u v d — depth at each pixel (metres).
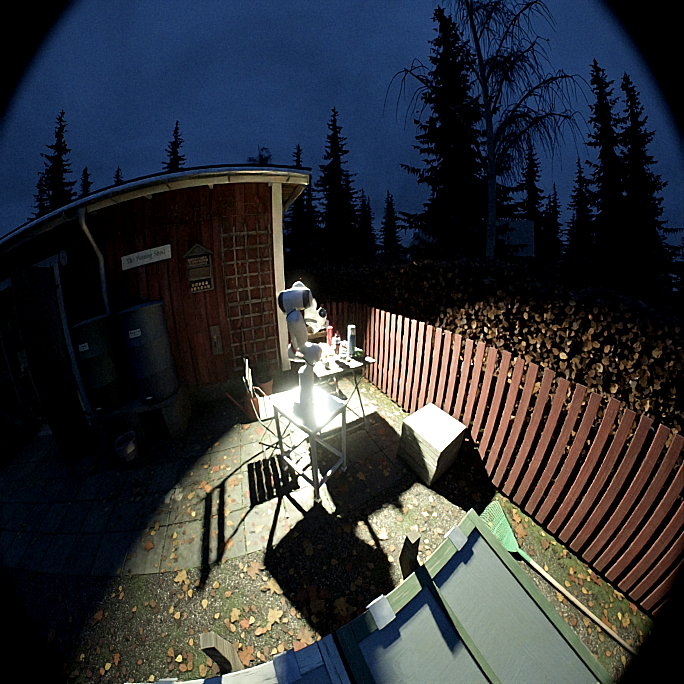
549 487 0.835
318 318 1.497
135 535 0.854
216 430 2.102
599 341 0.841
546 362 1.225
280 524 1.241
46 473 0.748
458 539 0.516
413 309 2.839
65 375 1.247
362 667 0.266
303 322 1.152
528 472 0.991
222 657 0.236
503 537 0.899
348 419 2.353
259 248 2.469
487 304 1.733
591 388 0.835
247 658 0.510
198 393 2.525
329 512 1.345
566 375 1.038
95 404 1.292
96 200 1.073
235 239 2.341
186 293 2.174
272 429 2.191
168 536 0.959
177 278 2.071
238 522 1.207
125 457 1.301
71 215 0.920
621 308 0.593
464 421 1.562
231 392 2.770
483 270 1.724
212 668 0.418
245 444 1.955
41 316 0.847
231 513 1.260
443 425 1.585
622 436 0.408
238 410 2.483
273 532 1.181
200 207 2.013
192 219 1.990
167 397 1.813
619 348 0.631
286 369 3.086
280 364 3.043
